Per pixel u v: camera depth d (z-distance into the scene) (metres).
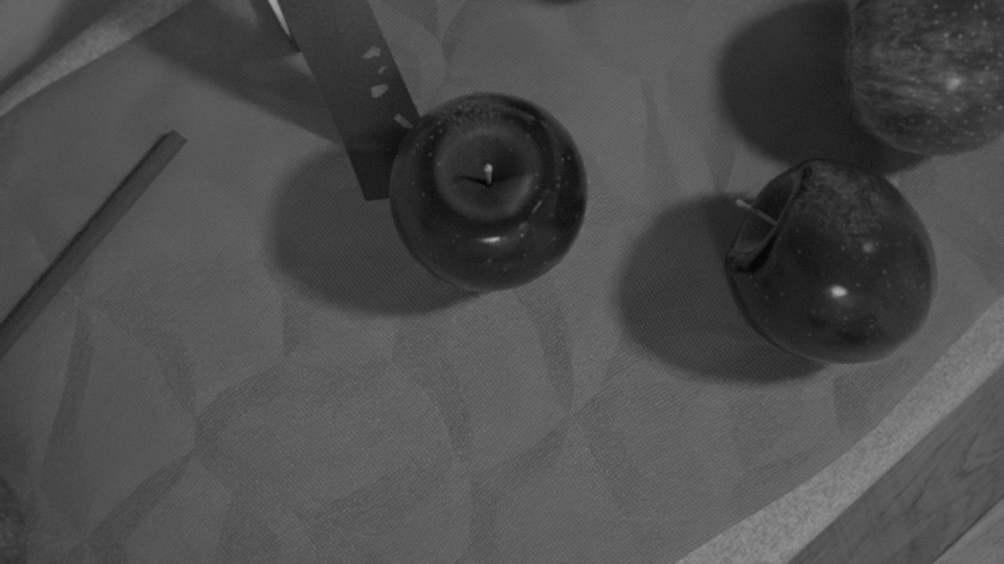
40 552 0.636
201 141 0.677
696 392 0.652
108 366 0.654
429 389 0.652
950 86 0.606
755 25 0.690
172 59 0.685
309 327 0.658
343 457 0.645
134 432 0.647
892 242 0.589
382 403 0.651
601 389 0.652
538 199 0.593
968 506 1.518
